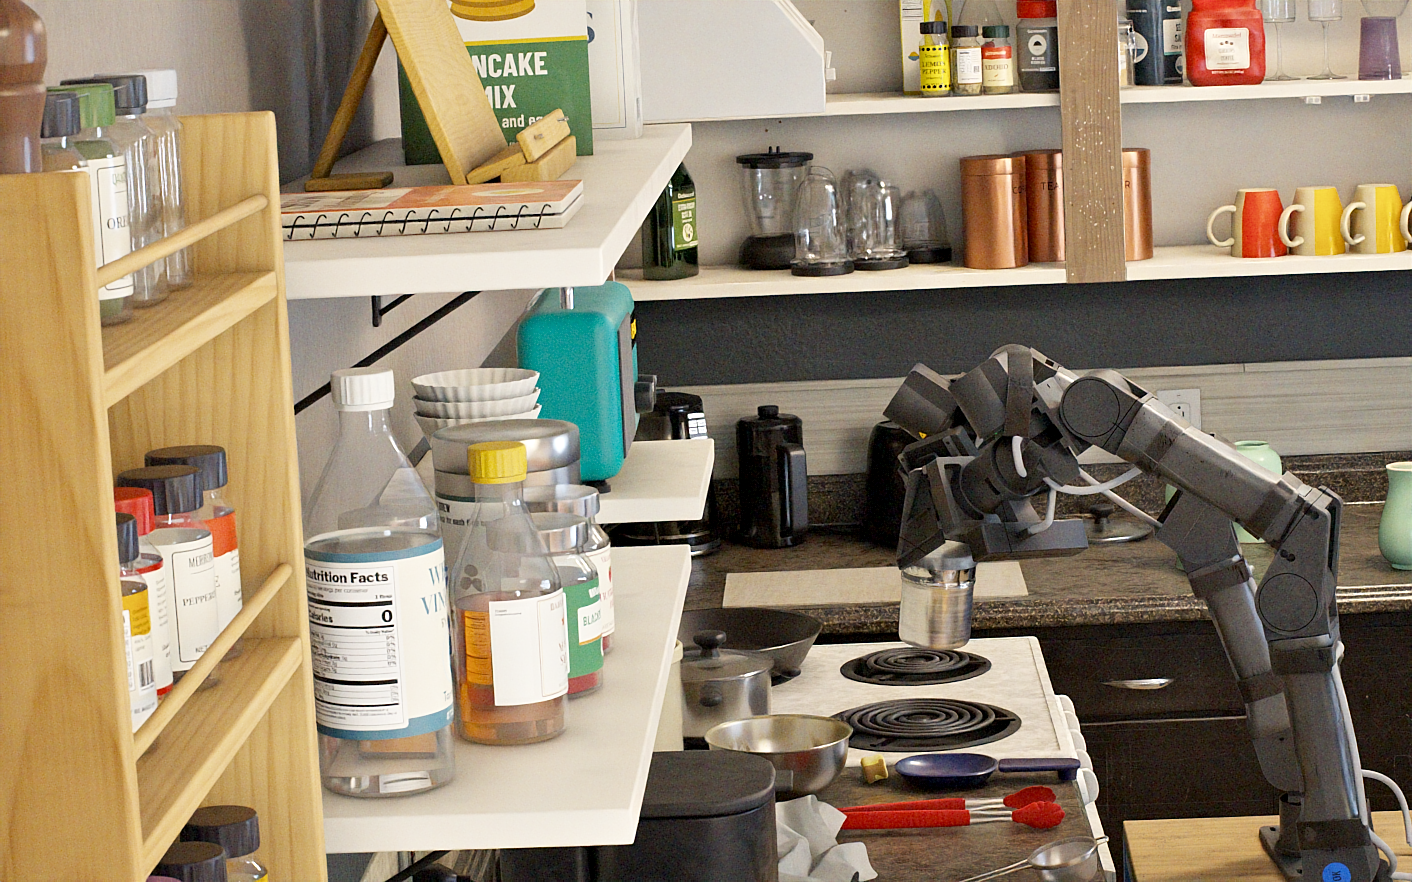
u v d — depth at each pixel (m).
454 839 1.652
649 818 2.431
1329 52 4.851
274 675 1.516
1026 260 4.706
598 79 2.479
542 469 2.075
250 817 1.568
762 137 4.906
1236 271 4.630
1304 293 4.919
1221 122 4.875
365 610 1.667
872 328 4.954
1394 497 4.432
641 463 2.745
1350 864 2.815
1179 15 4.709
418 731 1.684
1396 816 3.387
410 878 2.612
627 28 2.471
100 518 1.176
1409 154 4.871
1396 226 4.662
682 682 3.641
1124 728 4.413
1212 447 2.811
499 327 3.539
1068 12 4.578
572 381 2.573
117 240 1.351
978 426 2.877
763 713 3.675
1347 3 4.838
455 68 2.127
